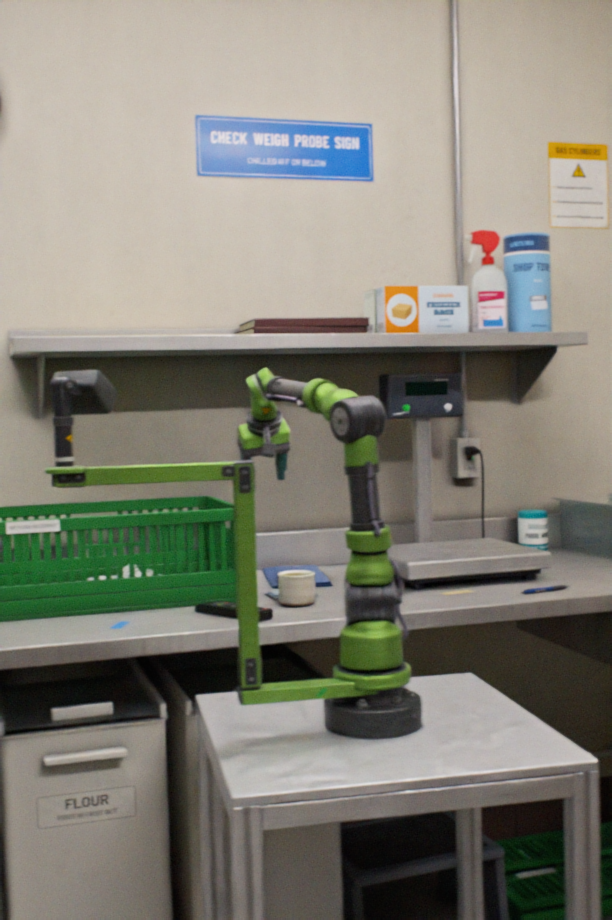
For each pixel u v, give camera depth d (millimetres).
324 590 2570
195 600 2413
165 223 2830
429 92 3032
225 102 2864
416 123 3025
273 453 2027
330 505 2997
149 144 2809
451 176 3063
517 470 3163
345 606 1816
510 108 3108
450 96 3052
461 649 3133
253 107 2886
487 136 3090
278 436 2105
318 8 2928
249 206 2894
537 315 2962
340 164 2962
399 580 1826
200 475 1731
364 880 2462
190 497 2792
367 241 2997
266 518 2944
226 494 2909
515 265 2968
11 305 2725
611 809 3306
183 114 2832
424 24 3020
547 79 3139
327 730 1822
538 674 3211
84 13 2747
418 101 3024
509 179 3116
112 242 2792
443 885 2859
